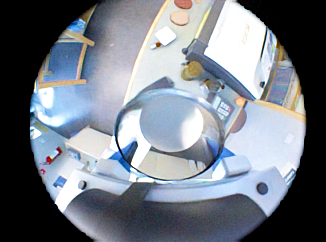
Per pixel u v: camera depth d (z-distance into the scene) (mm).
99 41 802
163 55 312
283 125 675
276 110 797
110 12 607
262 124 1031
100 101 1195
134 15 705
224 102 369
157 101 74
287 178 419
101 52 886
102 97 1174
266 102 864
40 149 748
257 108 1176
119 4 563
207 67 303
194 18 237
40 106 947
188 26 257
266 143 889
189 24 252
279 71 633
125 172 61
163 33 258
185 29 264
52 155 811
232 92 399
